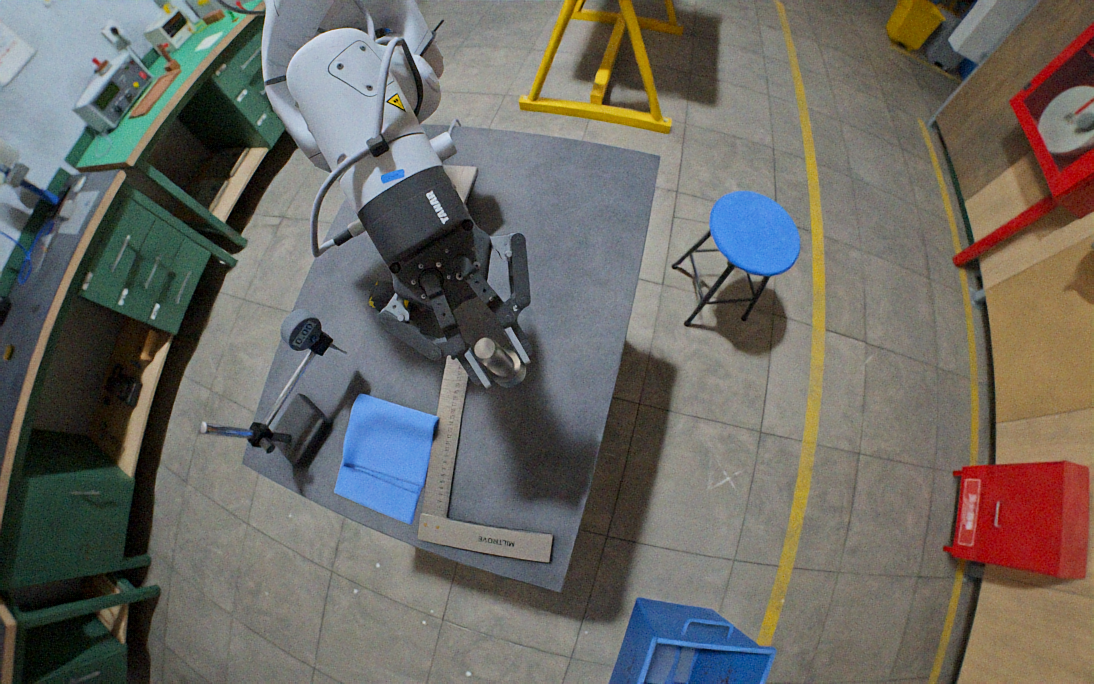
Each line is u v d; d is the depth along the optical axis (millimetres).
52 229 872
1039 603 676
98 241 905
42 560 713
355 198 236
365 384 599
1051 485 701
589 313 611
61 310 806
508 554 509
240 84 1305
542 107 1783
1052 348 896
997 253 1243
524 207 672
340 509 546
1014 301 1127
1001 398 1147
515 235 286
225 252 1586
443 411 578
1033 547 698
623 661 1007
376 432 568
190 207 1302
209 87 1199
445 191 251
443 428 570
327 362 614
